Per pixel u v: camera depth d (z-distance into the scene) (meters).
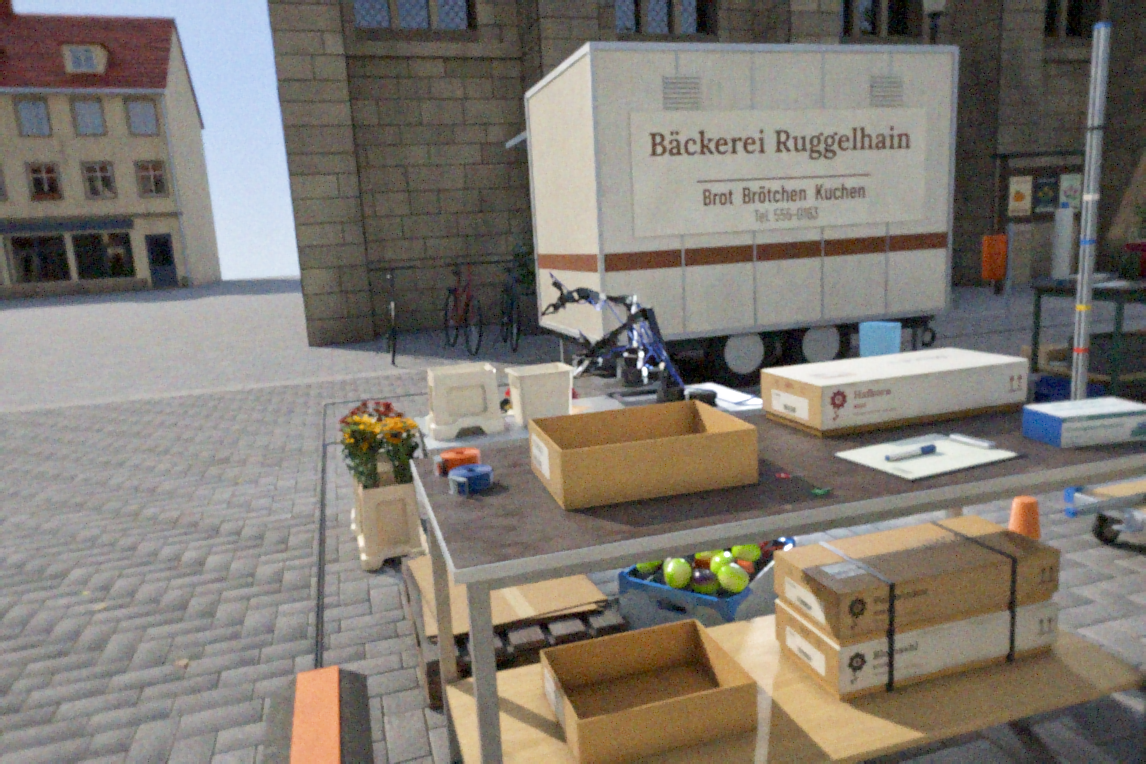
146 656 2.628
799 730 1.692
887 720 1.711
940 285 6.839
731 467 1.555
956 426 1.918
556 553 1.283
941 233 6.754
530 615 2.391
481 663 1.300
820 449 1.786
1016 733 1.994
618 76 5.739
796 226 6.336
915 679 1.842
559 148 6.634
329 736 2.045
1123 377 4.878
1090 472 1.593
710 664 1.898
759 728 1.706
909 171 6.559
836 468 1.641
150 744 2.150
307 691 2.261
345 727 2.105
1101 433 1.702
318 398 7.099
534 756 1.655
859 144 6.385
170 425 6.293
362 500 3.198
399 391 7.219
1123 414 1.702
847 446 1.798
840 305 6.581
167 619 2.890
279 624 2.795
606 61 5.697
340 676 2.347
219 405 7.034
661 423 1.825
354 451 3.189
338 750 1.986
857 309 6.635
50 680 2.526
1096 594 2.686
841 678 1.769
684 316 6.180
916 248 6.705
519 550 1.300
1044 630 1.926
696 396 3.364
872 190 6.486
